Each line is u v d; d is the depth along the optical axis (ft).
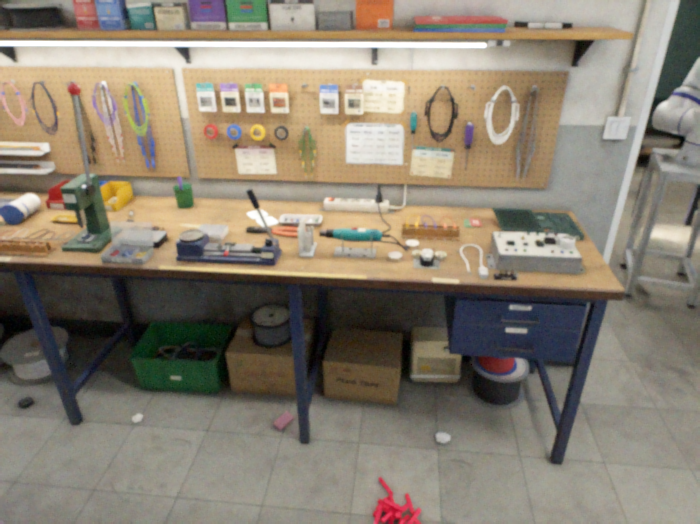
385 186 7.300
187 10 6.197
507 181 7.031
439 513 6.170
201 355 8.345
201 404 7.779
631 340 9.052
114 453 6.989
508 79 6.401
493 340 5.889
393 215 7.073
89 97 7.097
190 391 8.007
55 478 6.647
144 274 5.879
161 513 6.200
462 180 7.093
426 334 7.903
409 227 6.418
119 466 6.802
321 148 7.090
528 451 6.962
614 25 6.028
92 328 9.197
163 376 7.874
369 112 6.782
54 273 6.153
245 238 6.473
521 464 6.778
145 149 7.380
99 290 8.763
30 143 7.522
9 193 7.918
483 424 7.387
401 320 8.386
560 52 6.228
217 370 7.829
